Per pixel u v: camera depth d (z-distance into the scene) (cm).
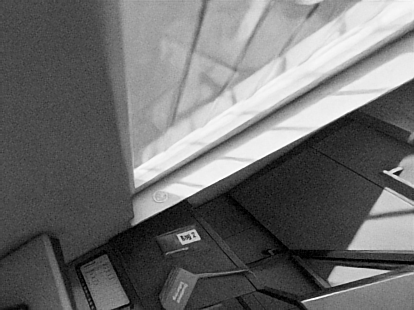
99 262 84.1
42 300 24.9
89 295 83.1
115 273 78.6
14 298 27.7
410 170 44.5
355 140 50.4
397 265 57.2
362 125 47.7
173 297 48.9
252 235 111.2
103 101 11.2
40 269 26.7
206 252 56.9
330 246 73.7
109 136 14.6
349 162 54.1
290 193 76.9
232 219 118.7
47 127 11.2
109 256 81.3
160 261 63.1
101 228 48.2
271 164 79.2
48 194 19.0
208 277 54.8
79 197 23.2
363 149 49.9
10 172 13.4
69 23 7.1
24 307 25.0
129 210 42.8
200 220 60.3
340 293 45.8
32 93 9.0
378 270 62.3
